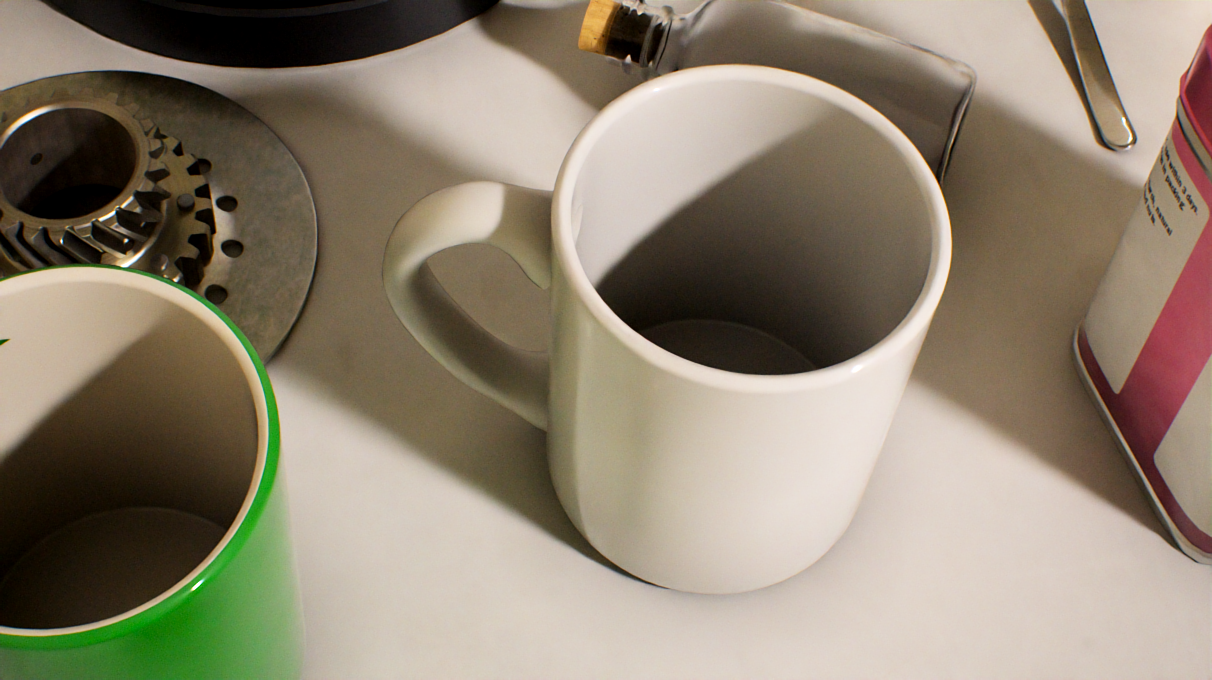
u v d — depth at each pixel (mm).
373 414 470
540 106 525
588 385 396
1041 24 552
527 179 511
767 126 421
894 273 420
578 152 395
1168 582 458
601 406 397
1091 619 451
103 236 455
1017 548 460
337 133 516
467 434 469
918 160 399
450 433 469
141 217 462
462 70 530
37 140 475
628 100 403
